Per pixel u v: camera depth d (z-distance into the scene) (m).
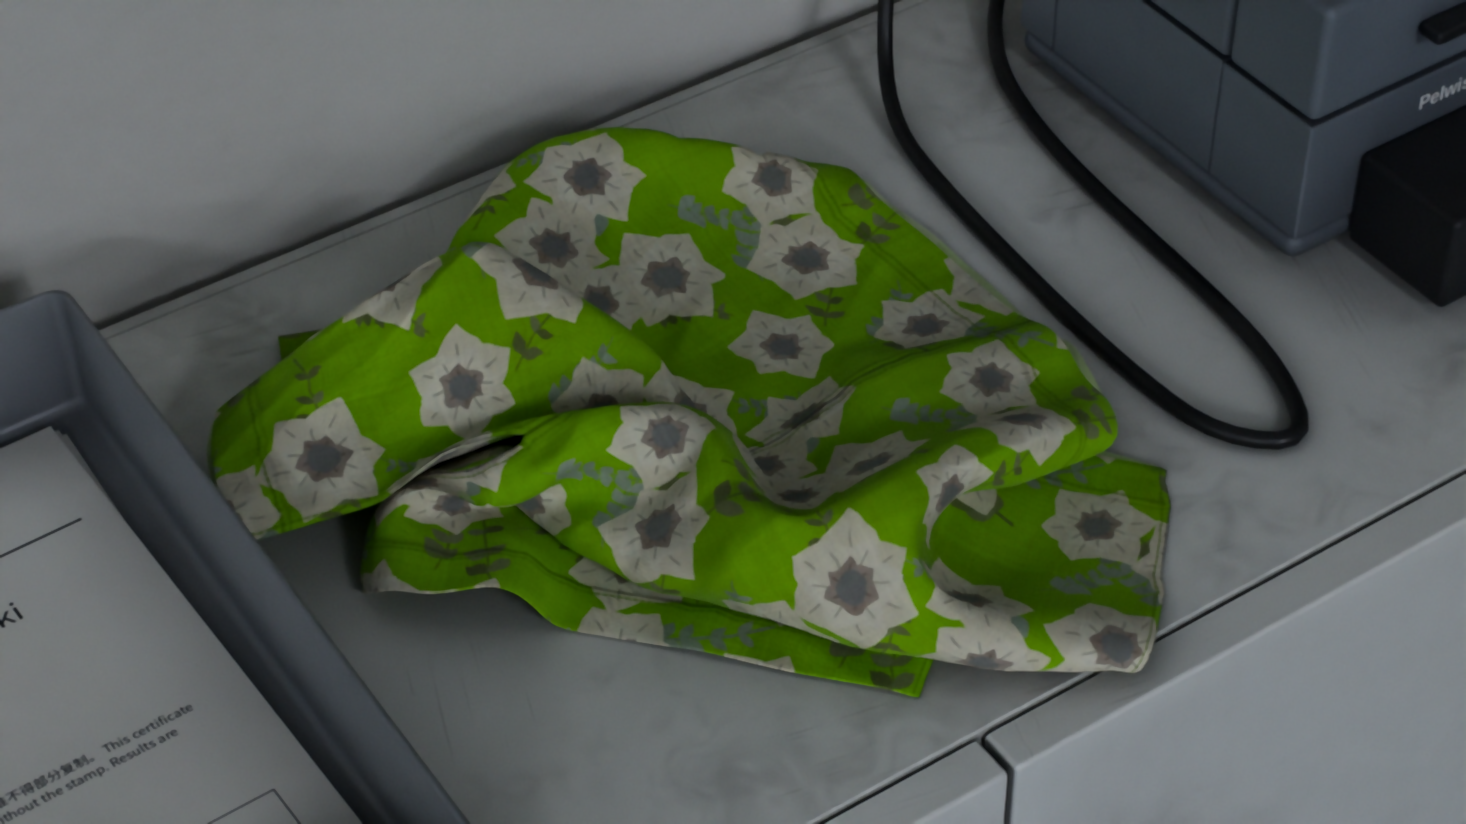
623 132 1.166
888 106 1.217
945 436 1.025
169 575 1.031
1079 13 1.202
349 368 1.048
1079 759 0.987
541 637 1.011
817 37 1.272
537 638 1.010
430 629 1.014
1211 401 1.095
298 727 0.978
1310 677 1.051
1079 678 0.995
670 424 1.025
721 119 1.229
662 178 1.159
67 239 1.116
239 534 0.971
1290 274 1.149
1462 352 1.113
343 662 0.924
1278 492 1.059
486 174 1.203
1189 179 1.194
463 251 1.057
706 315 1.124
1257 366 1.109
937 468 0.996
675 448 1.025
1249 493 1.058
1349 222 1.152
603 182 1.152
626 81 1.241
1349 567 1.032
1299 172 1.115
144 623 1.009
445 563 1.016
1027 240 1.167
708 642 1.003
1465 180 1.112
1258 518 1.049
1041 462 1.037
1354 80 1.094
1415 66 1.112
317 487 1.021
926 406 1.066
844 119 1.228
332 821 0.943
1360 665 1.069
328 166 1.172
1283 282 1.145
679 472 1.024
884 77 1.223
